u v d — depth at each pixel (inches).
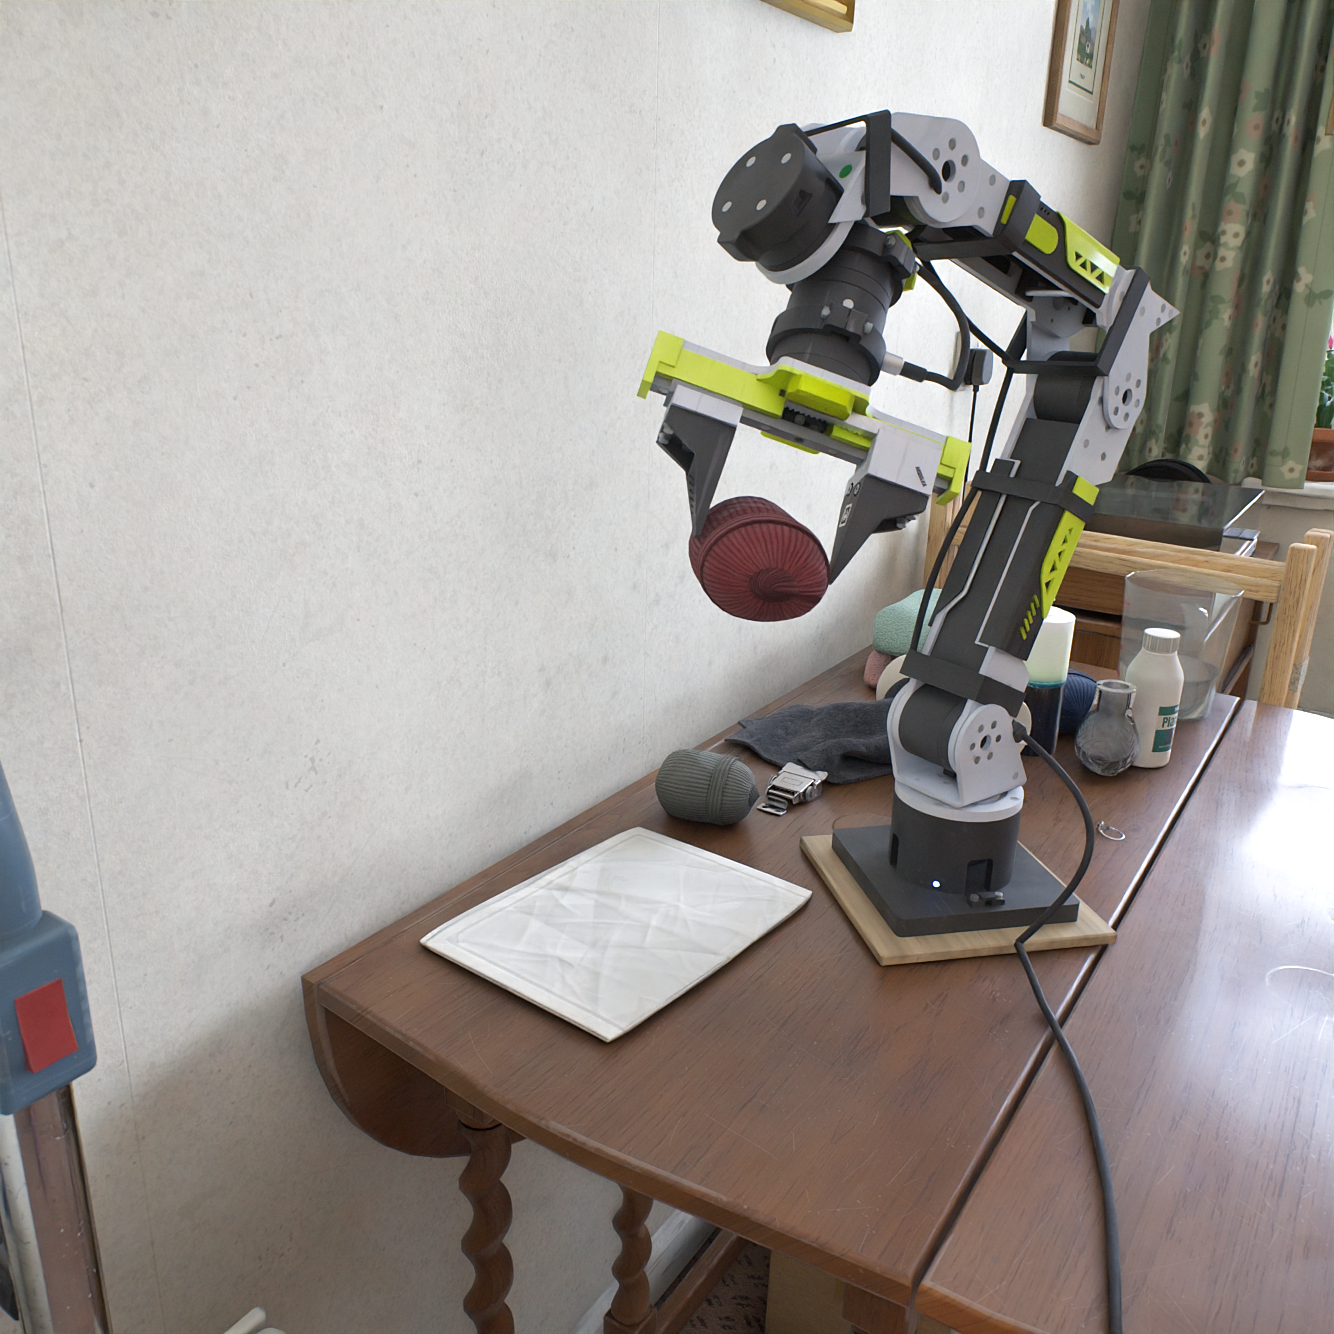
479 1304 35.86
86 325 23.59
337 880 32.69
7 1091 16.09
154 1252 29.87
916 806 33.21
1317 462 87.30
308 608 29.87
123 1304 29.37
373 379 30.15
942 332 62.62
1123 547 58.95
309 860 31.65
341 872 32.76
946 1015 29.38
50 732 24.69
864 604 61.06
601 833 38.54
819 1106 26.04
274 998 31.58
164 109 24.06
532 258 34.30
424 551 32.97
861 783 42.85
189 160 24.73
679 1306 49.66
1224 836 39.37
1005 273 31.03
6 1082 16.05
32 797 24.64
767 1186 23.72
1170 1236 22.72
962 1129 25.43
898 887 33.62
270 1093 32.17
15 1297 18.17
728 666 49.71
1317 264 78.74
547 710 39.41
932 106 55.75
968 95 59.15
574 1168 47.24
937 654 32.98
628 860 36.18
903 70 52.37
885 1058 27.70
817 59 45.81
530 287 34.48
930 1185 23.83
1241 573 56.13
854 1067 27.36
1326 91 76.01
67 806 25.35
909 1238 22.49
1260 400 86.18
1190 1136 25.40
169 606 26.47
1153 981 31.03
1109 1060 27.82
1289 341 80.96
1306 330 80.10
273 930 31.06
